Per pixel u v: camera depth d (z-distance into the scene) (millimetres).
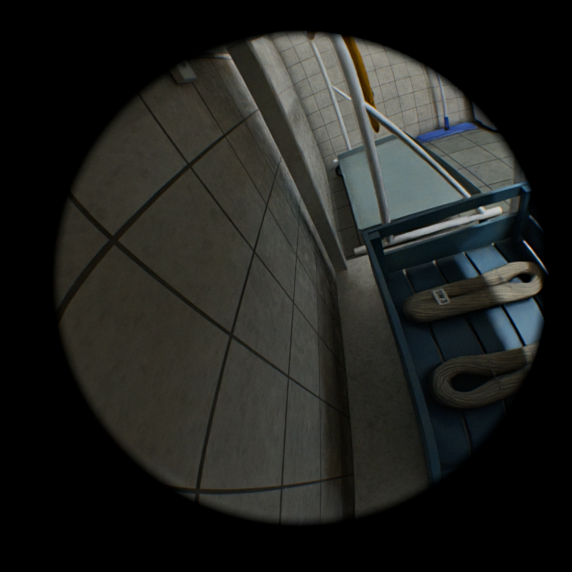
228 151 233
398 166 953
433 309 364
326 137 1406
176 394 108
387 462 283
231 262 188
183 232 144
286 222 361
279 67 863
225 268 178
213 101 226
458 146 1094
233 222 208
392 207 776
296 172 391
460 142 1114
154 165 131
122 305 95
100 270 88
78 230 81
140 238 112
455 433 262
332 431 307
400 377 356
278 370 214
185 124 170
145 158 125
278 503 150
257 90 296
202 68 215
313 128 1367
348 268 572
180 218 145
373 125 661
